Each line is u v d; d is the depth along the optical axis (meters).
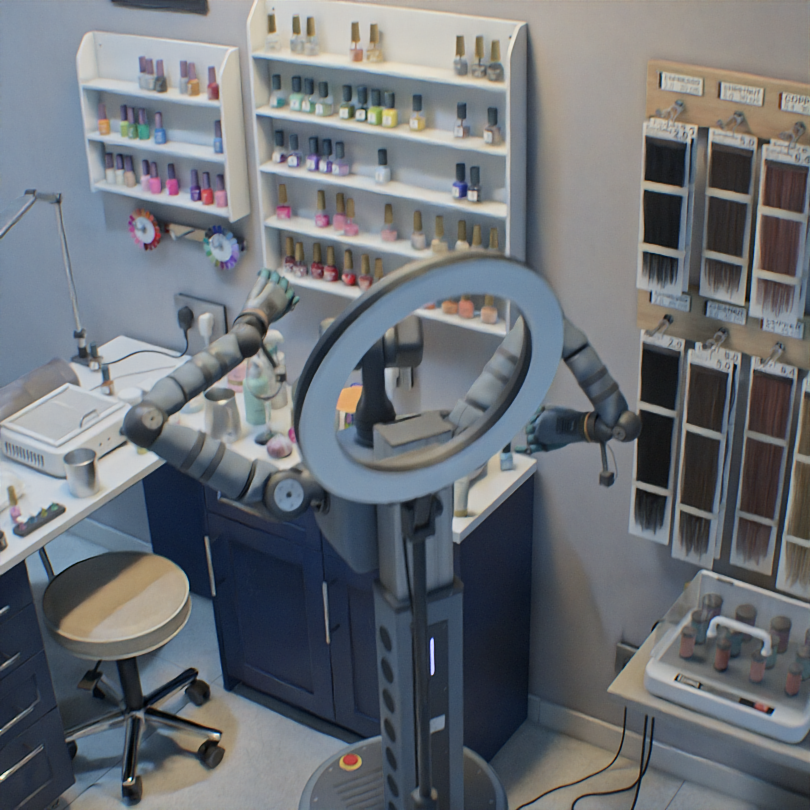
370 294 1.517
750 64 2.358
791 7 2.268
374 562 2.477
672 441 2.743
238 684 3.539
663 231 2.517
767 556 2.747
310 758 3.290
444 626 2.474
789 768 2.995
